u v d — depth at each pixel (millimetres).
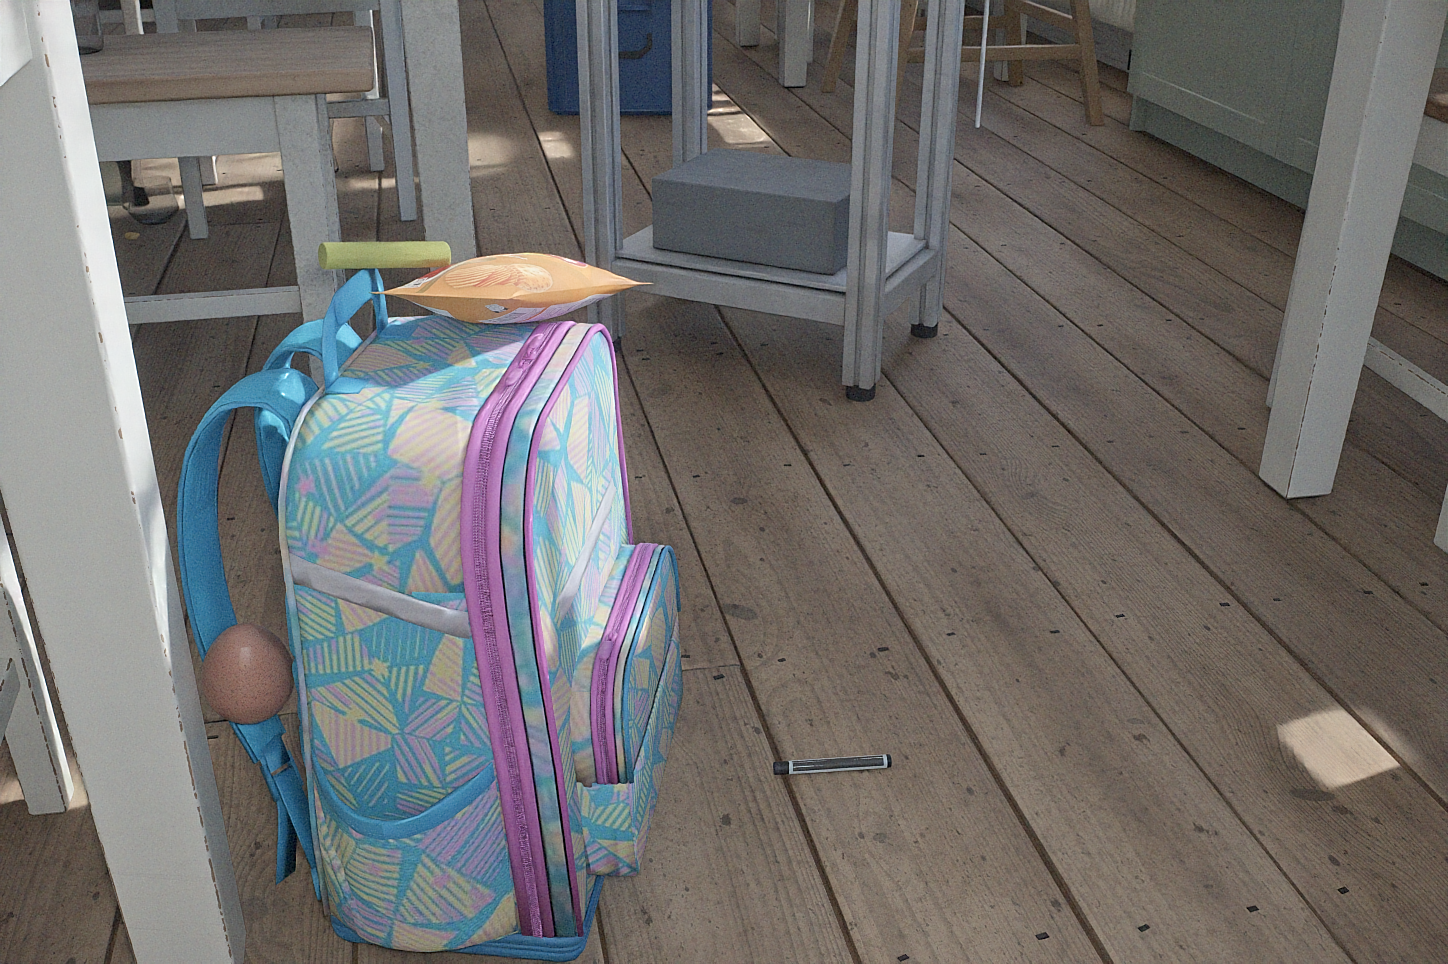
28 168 703
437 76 1826
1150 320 2211
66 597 813
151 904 924
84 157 742
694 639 1394
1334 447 1638
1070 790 1190
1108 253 2516
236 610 1434
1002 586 1487
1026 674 1343
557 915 979
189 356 2049
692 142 2162
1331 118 1505
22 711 1093
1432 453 1785
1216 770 1216
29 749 1112
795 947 1030
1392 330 2182
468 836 929
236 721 941
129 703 853
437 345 981
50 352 747
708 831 1142
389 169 3005
